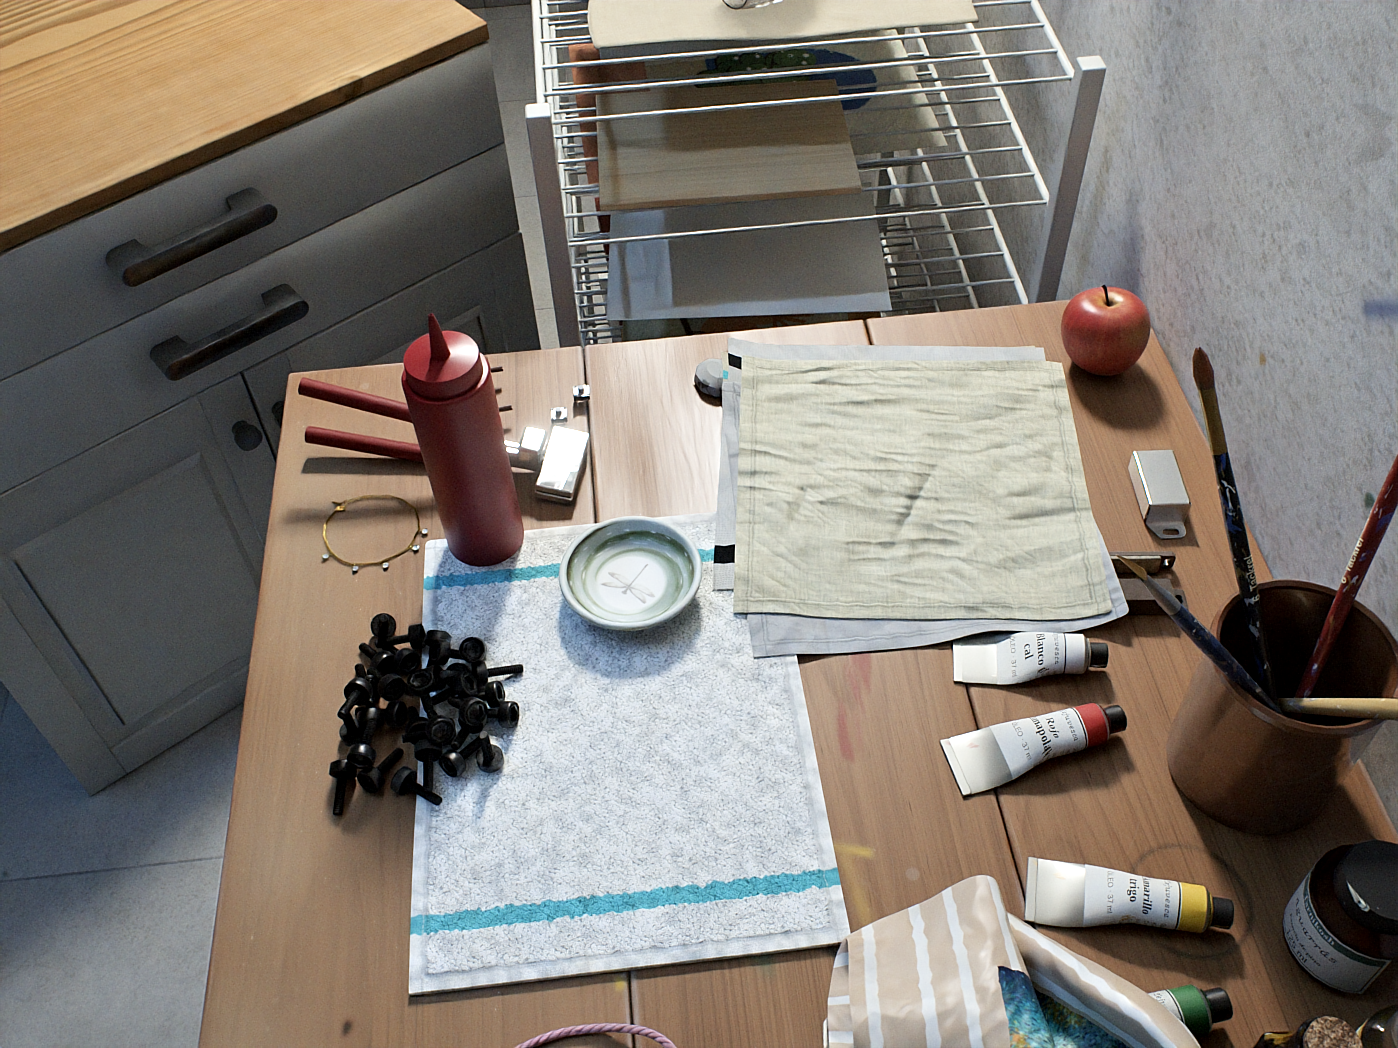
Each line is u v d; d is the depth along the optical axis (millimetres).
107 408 1420
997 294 1532
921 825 807
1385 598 790
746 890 778
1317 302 833
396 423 1039
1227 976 742
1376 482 787
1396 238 742
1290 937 741
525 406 1047
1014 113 1402
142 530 1544
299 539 966
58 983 1586
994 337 1082
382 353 1633
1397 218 739
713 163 1258
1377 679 749
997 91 1338
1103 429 1013
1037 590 911
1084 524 943
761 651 885
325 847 809
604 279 1557
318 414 1048
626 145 1281
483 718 835
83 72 1410
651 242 1396
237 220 1346
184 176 1323
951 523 952
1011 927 733
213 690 1777
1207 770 778
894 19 1186
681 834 803
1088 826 803
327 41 1435
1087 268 1232
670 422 1031
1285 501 900
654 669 879
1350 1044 611
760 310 1322
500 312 1715
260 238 1421
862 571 926
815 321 1486
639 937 762
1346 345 804
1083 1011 693
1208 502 963
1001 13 1412
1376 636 747
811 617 904
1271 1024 725
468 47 1453
